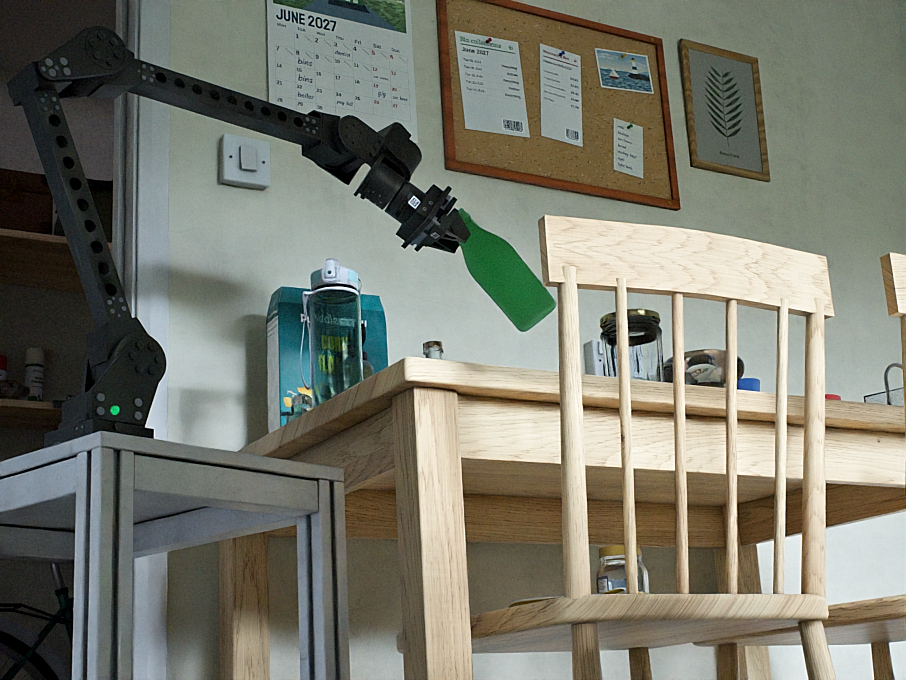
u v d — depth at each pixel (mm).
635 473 2276
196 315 2289
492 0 2789
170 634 2121
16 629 3751
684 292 1619
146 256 2260
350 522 2246
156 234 2278
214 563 2188
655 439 1836
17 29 4309
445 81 2671
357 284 1998
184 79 1810
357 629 2279
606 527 2500
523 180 2702
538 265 2679
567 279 1560
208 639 2149
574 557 1515
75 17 4259
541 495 2428
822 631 1656
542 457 1736
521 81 2775
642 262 1606
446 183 2623
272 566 2235
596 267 1580
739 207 3001
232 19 2484
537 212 2714
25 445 4230
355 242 2484
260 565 2127
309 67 2530
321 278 1973
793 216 3079
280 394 2196
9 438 4212
